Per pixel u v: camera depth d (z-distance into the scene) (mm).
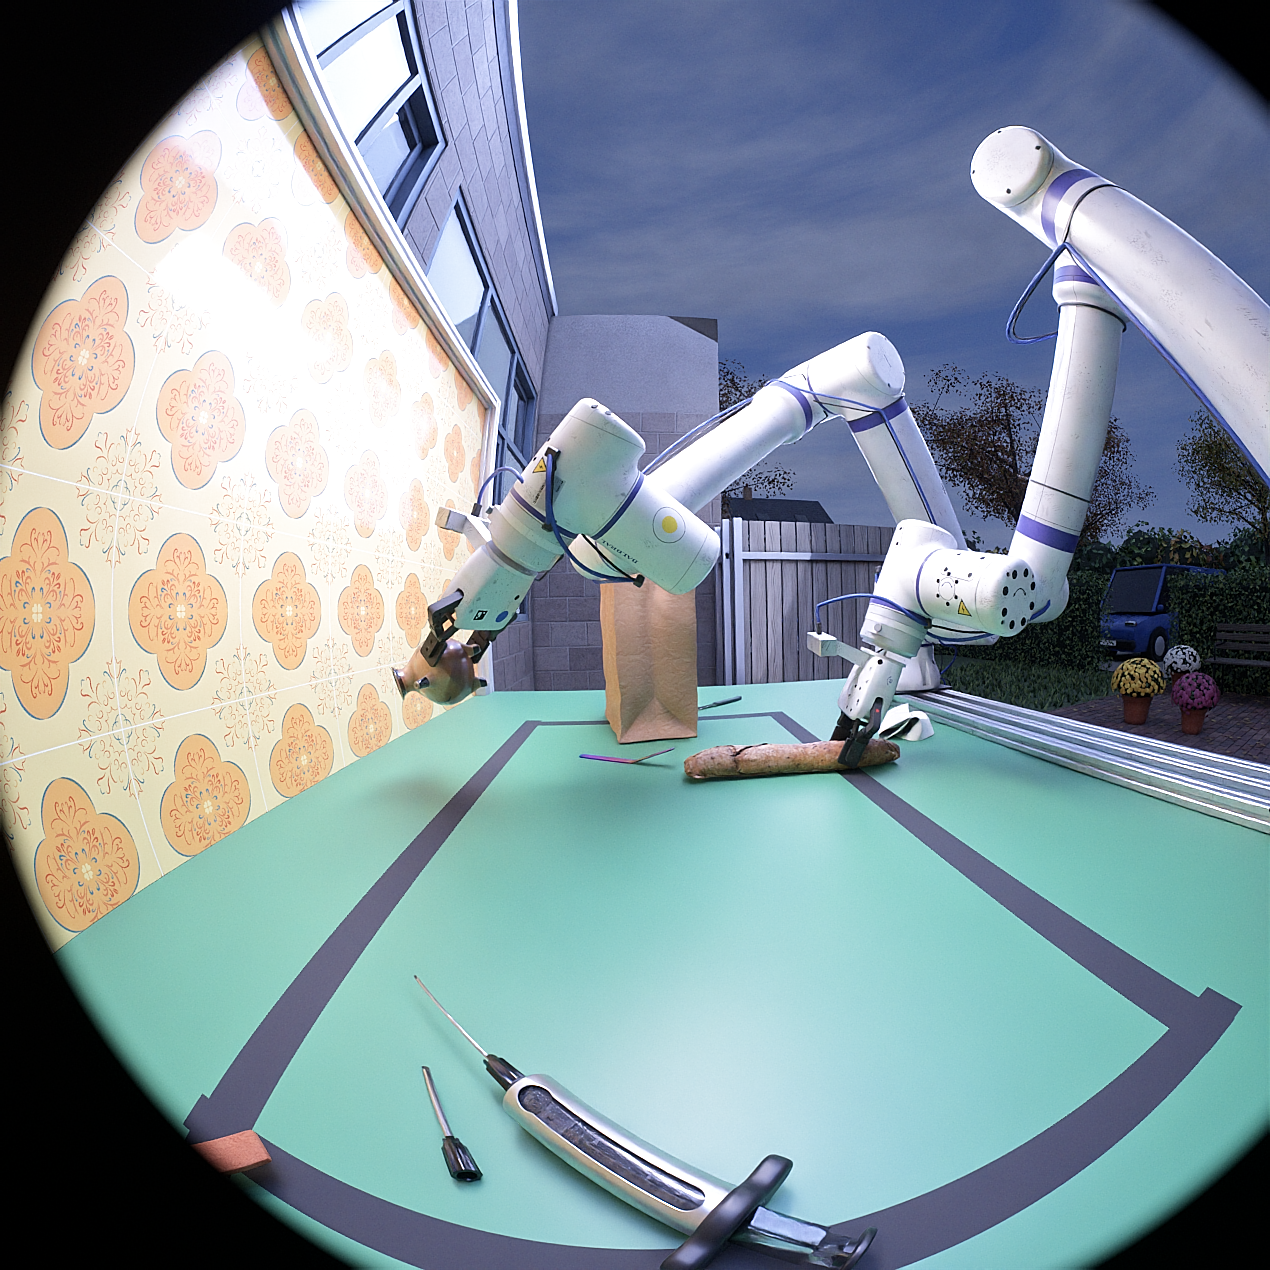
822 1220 65
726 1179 95
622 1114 134
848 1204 72
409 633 881
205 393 244
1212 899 181
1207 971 119
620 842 460
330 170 274
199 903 159
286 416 415
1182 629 4288
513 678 2967
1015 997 187
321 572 553
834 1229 58
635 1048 185
